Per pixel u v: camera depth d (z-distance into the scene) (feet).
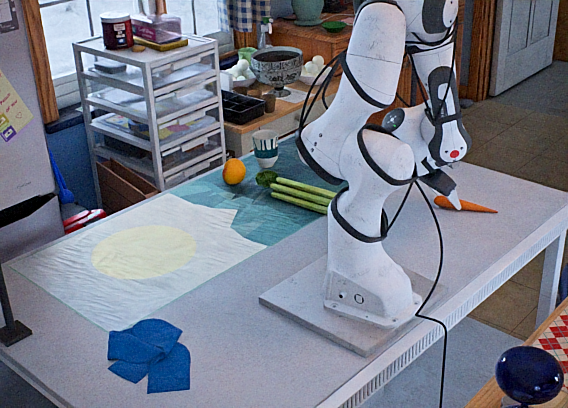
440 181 6.474
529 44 17.108
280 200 7.117
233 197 7.202
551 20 17.654
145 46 8.739
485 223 6.620
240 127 9.359
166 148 8.682
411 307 5.414
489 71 16.343
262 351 5.178
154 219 6.870
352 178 5.032
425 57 5.562
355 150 4.965
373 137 4.969
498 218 6.690
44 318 5.594
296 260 6.187
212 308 5.637
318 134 5.127
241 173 7.330
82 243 6.533
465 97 16.458
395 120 6.089
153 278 6.014
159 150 8.610
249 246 6.400
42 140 6.728
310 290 5.696
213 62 8.910
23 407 7.391
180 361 5.101
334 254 5.395
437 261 6.106
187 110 8.764
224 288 5.864
